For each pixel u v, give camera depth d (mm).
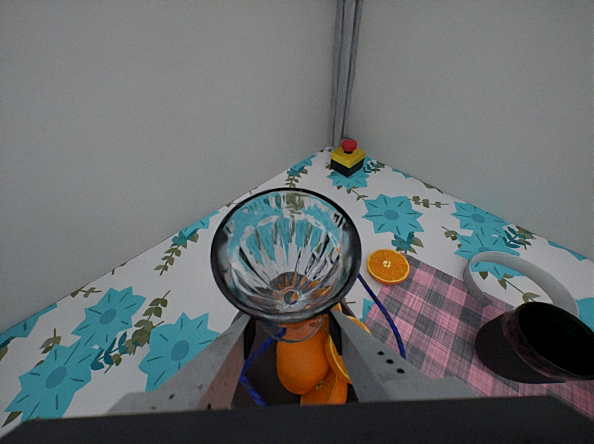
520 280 395
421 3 399
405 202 538
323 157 687
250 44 403
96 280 452
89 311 409
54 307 419
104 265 449
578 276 393
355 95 596
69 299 428
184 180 462
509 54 353
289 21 426
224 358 93
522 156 406
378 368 82
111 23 282
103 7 271
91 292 435
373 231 487
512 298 376
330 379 260
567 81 325
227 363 95
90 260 425
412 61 456
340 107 606
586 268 402
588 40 296
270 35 417
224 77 404
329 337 254
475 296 373
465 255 434
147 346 364
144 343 367
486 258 416
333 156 610
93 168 350
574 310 334
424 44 427
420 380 67
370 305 383
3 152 282
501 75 372
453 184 526
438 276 408
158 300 414
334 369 243
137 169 392
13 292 372
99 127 329
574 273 397
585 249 410
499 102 391
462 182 508
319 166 657
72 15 260
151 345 364
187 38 339
